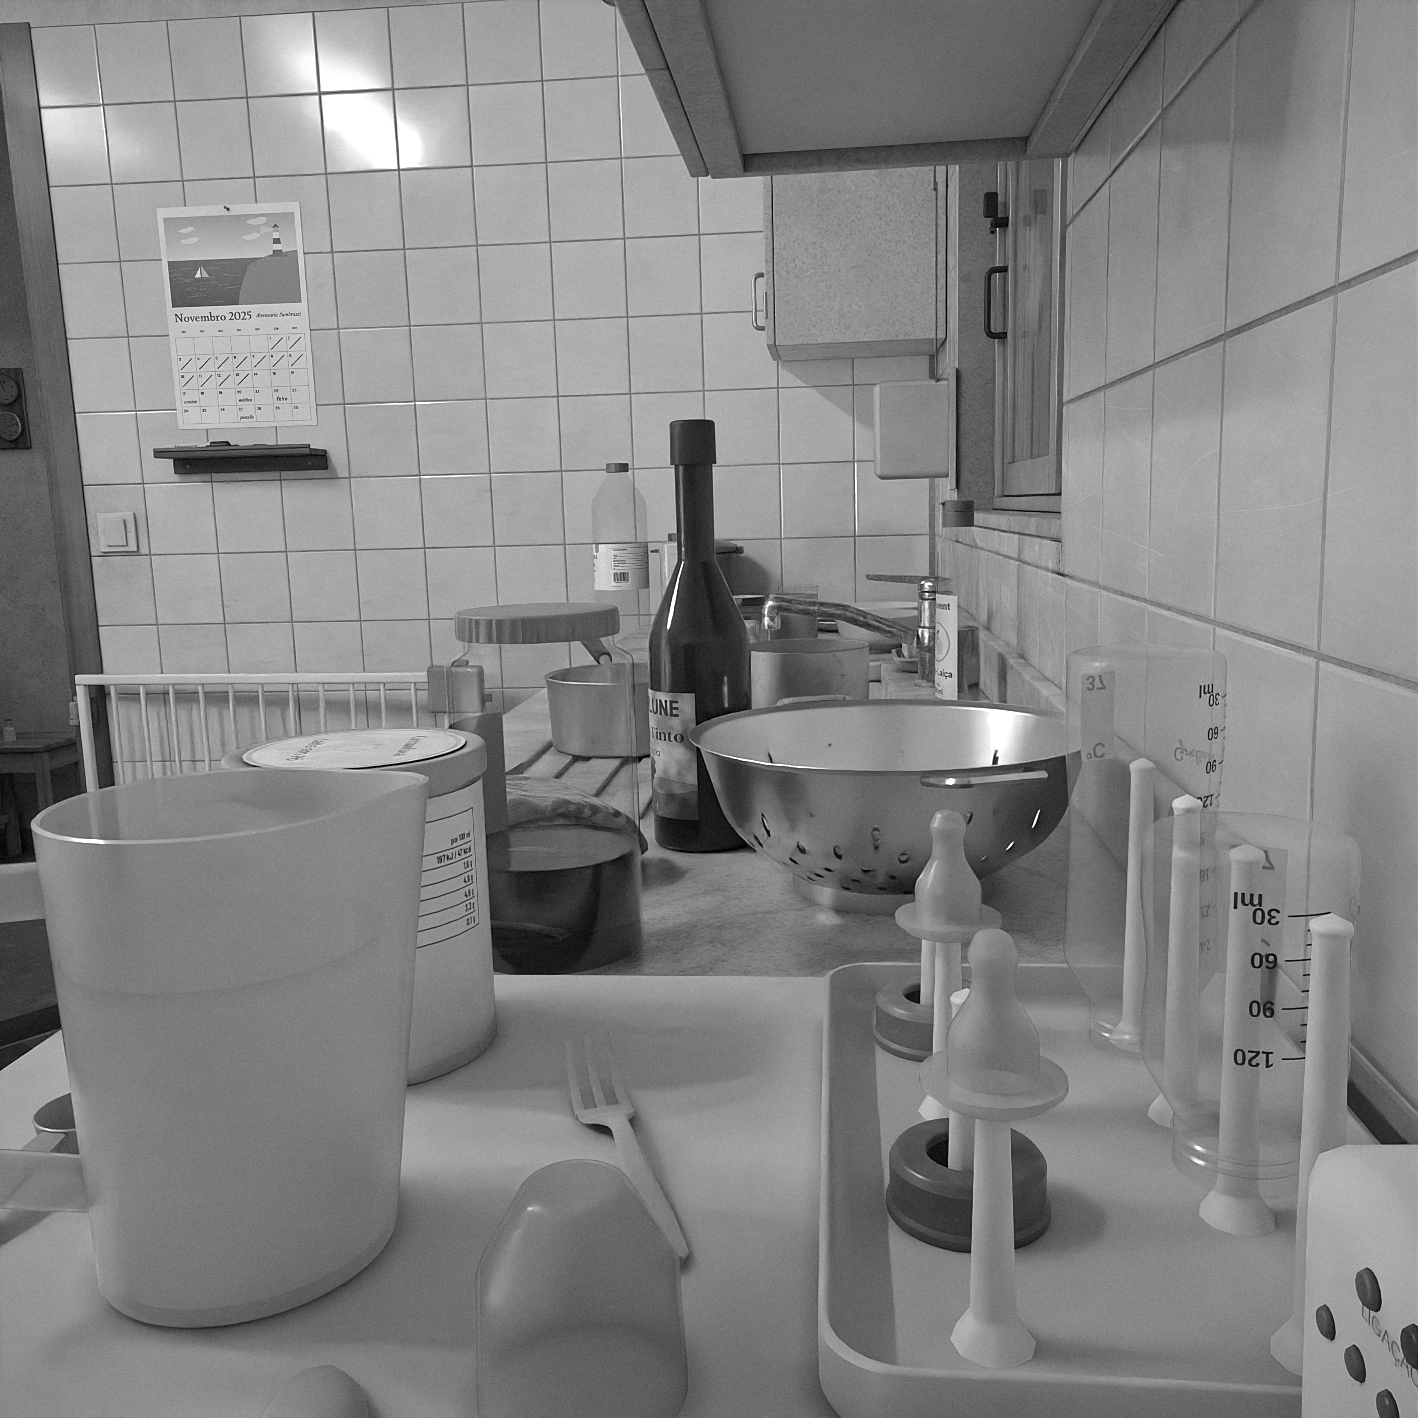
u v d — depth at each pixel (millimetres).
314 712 2793
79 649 2816
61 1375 345
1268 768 614
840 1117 460
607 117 2542
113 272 2686
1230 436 666
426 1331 357
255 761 508
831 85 920
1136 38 814
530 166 2571
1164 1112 452
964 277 2087
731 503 2636
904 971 562
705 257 2565
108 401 2729
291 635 2771
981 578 1791
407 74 2567
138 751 2847
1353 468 511
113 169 2652
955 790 694
